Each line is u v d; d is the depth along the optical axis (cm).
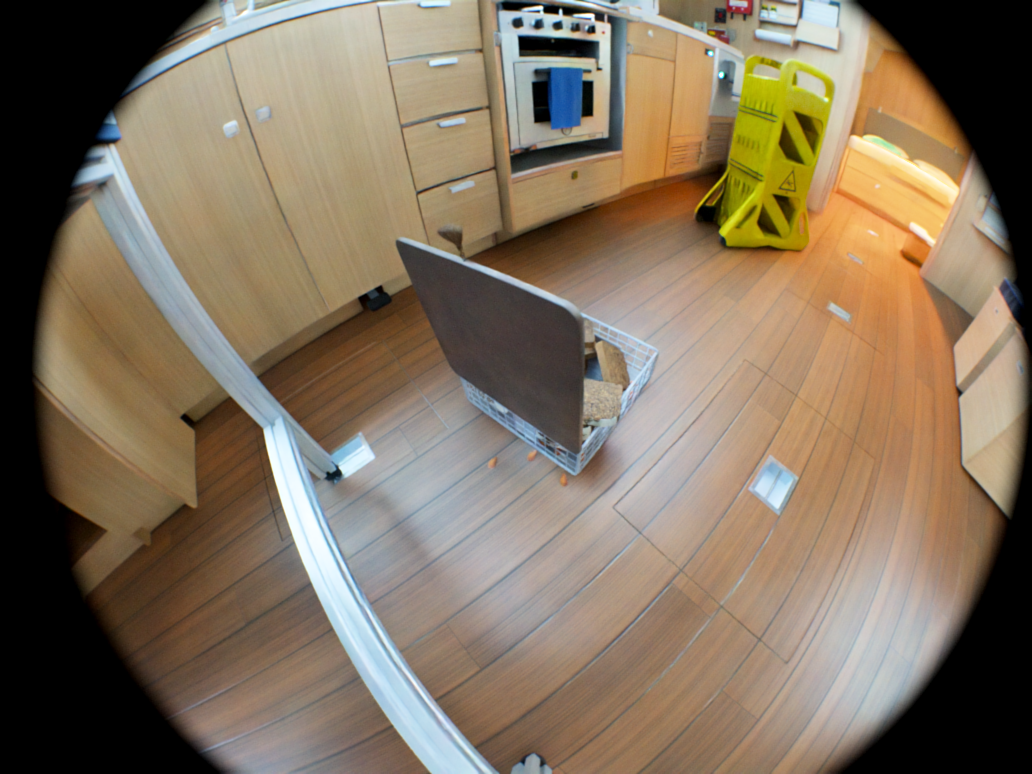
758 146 90.1
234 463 65.7
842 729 22.0
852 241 132.8
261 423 45.0
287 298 76.2
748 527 51.6
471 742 32.3
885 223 168.2
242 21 27.3
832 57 86.4
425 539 55.2
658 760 28.2
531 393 47.7
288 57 40.1
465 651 42.5
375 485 62.4
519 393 50.8
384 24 47.3
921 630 27.2
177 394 62.9
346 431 71.2
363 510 58.9
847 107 100.1
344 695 35.8
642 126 121.5
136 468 40.6
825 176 139.2
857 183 181.0
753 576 45.7
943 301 98.2
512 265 111.4
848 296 96.7
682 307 92.6
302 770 24.3
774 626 39.1
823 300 94.6
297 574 49.6
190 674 30.6
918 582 34.0
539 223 129.5
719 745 27.8
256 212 58.0
